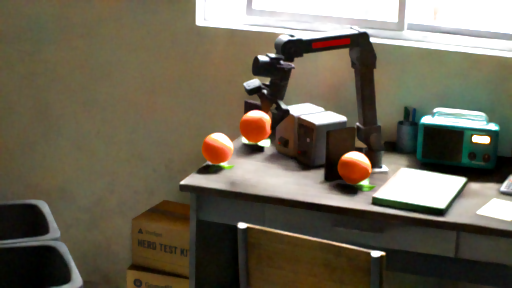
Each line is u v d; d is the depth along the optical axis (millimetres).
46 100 4103
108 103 4017
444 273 3709
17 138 4196
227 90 3843
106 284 4249
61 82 4059
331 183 3247
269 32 3730
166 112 3947
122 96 3989
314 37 3168
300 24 3758
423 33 3631
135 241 3824
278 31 3724
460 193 3193
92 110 4048
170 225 3762
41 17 4010
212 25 3795
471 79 3541
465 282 3692
